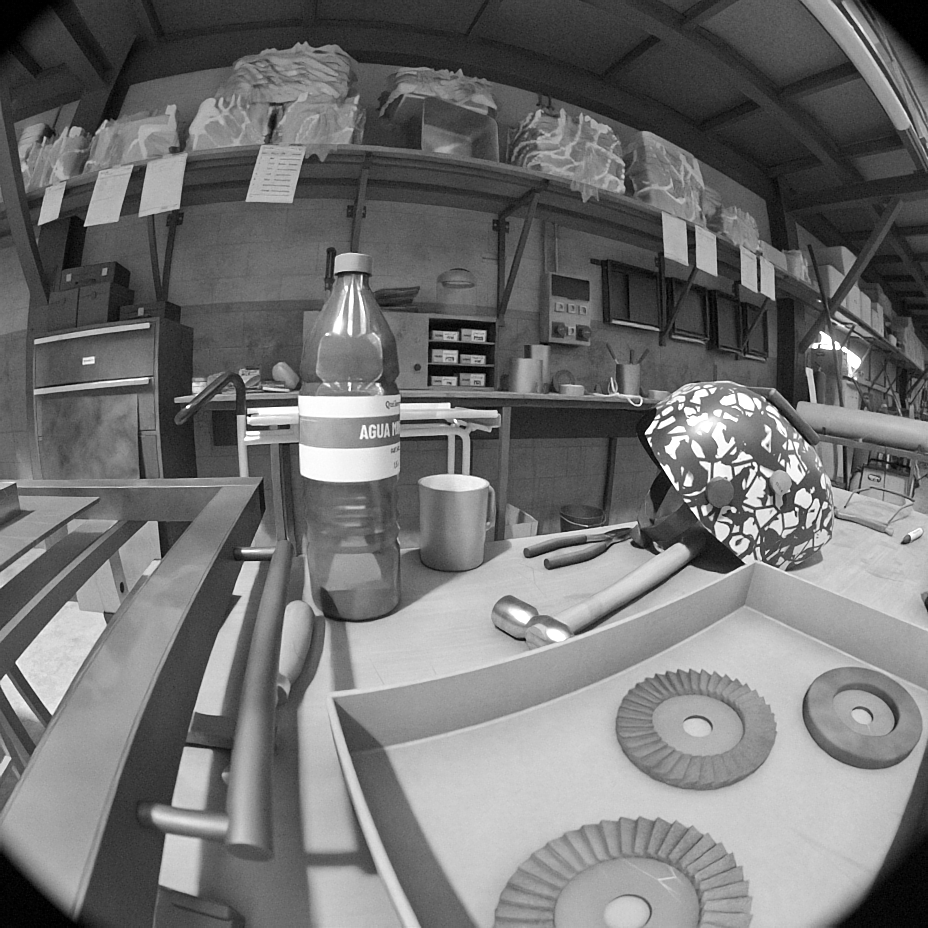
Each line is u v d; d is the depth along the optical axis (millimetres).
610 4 1224
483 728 231
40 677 849
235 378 1064
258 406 1679
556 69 2197
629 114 2352
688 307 2864
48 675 882
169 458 1692
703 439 413
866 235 3164
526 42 1967
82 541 309
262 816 88
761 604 334
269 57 1304
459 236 2354
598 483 2933
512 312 2534
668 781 165
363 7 1560
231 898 87
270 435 1161
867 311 3215
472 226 2364
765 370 3380
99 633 1255
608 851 124
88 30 756
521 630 329
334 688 266
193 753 175
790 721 185
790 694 212
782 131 2162
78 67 906
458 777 189
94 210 1189
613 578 452
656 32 1364
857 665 212
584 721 232
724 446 401
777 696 215
